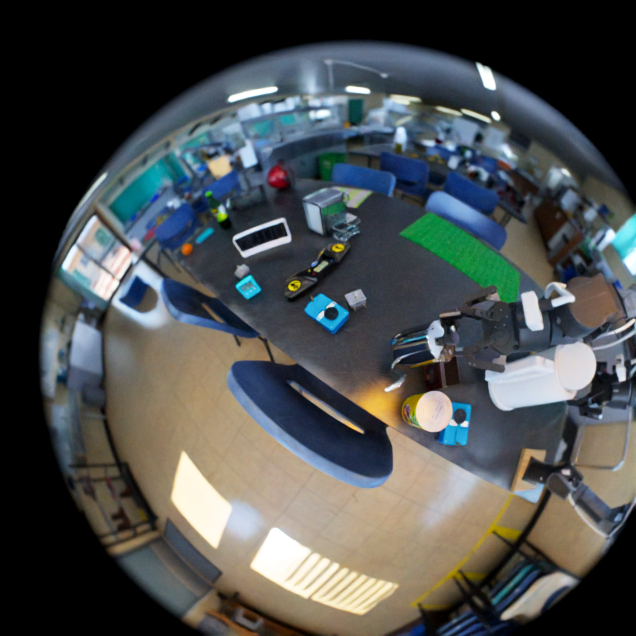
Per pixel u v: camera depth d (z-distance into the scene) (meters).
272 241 0.523
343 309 0.432
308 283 0.470
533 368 0.222
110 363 1.138
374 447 0.406
